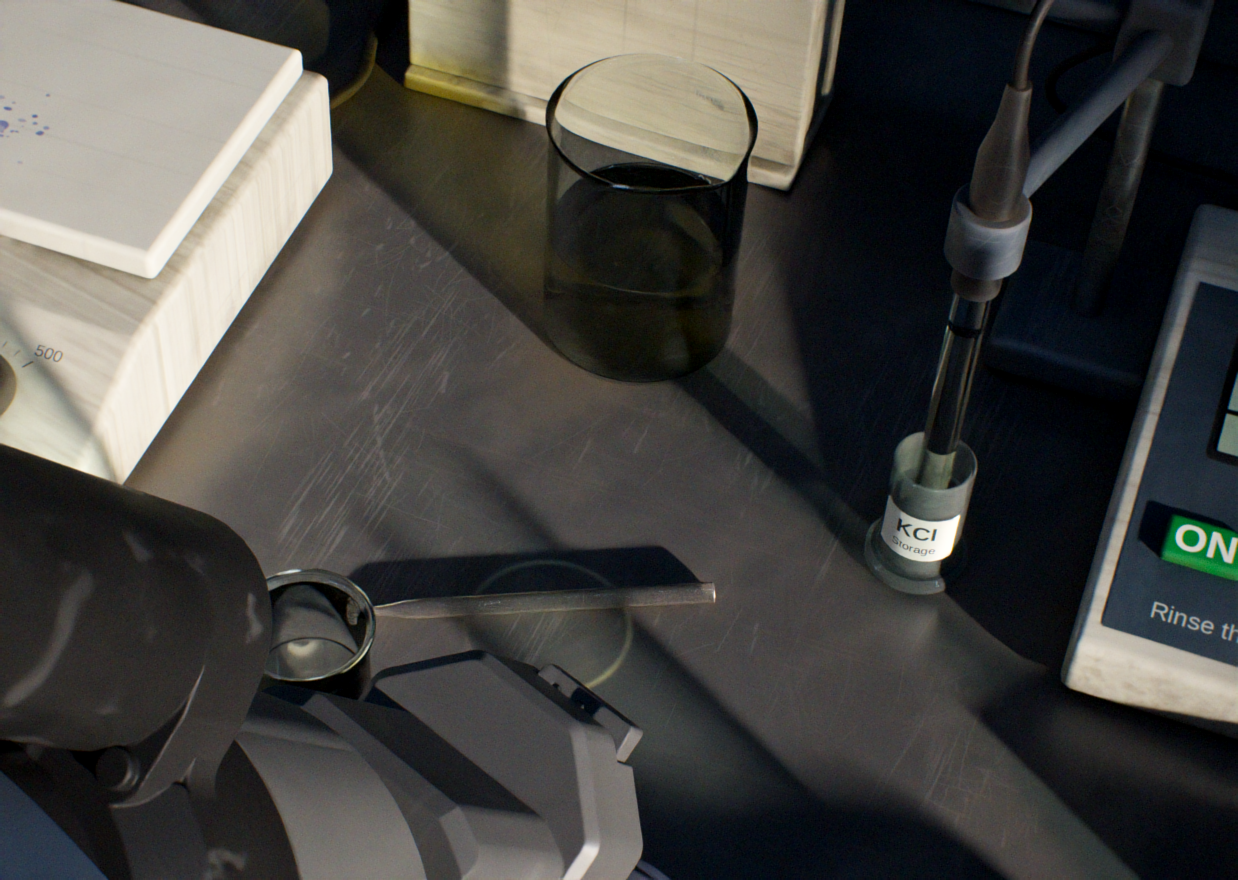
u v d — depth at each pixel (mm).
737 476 813
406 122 930
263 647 306
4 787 281
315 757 346
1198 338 791
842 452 822
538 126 932
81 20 856
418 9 919
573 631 764
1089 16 749
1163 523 754
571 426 825
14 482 261
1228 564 742
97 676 275
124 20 858
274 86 838
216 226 805
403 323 855
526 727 414
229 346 844
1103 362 829
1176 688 731
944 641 768
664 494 806
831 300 873
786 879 705
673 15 877
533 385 837
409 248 882
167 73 839
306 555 781
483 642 760
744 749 736
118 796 295
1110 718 750
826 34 900
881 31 982
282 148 838
